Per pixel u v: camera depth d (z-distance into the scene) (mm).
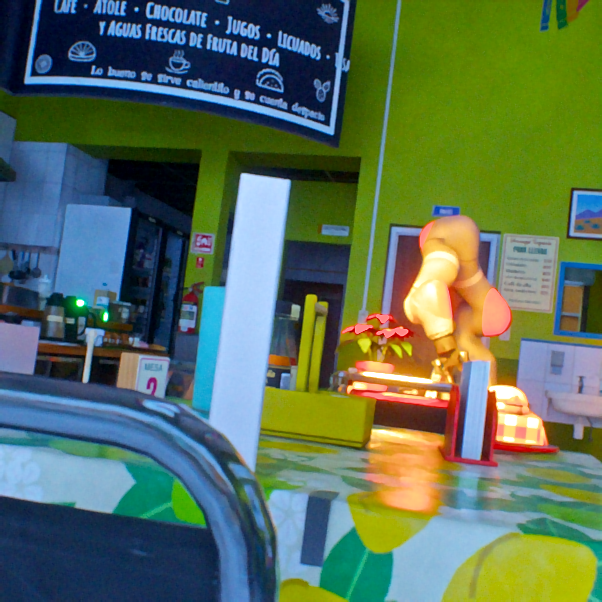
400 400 2253
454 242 2836
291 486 605
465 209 6007
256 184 630
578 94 5875
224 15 4526
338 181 7894
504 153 5973
